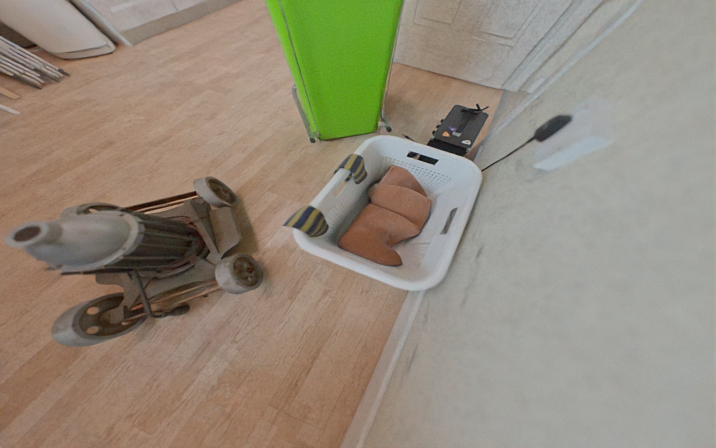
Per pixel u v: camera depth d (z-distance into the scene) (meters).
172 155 0.773
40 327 0.503
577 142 0.266
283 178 0.756
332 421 0.458
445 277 0.457
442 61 1.077
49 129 0.793
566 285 0.204
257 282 0.548
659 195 0.174
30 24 0.853
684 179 0.165
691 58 0.215
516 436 0.172
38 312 0.517
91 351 0.488
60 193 0.672
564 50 0.919
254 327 0.532
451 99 1.052
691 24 0.238
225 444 0.431
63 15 0.874
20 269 0.560
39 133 0.781
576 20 0.790
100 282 0.485
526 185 0.366
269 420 0.452
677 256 0.144
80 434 0.424
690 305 0.127
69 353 0.484
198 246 0.539
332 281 0.598
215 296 0.560
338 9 0.420
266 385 0.480
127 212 0.421
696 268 0.133
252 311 0.549
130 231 0.388
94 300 0.437
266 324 0.537
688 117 0.187
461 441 0.214
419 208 0.568
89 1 0.899
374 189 0.593
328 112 0.696
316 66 0.526
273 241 0.642
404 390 0.359
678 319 0.129
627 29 0.348
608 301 0.166
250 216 0.677
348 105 0.687
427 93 1.063
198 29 1.216
